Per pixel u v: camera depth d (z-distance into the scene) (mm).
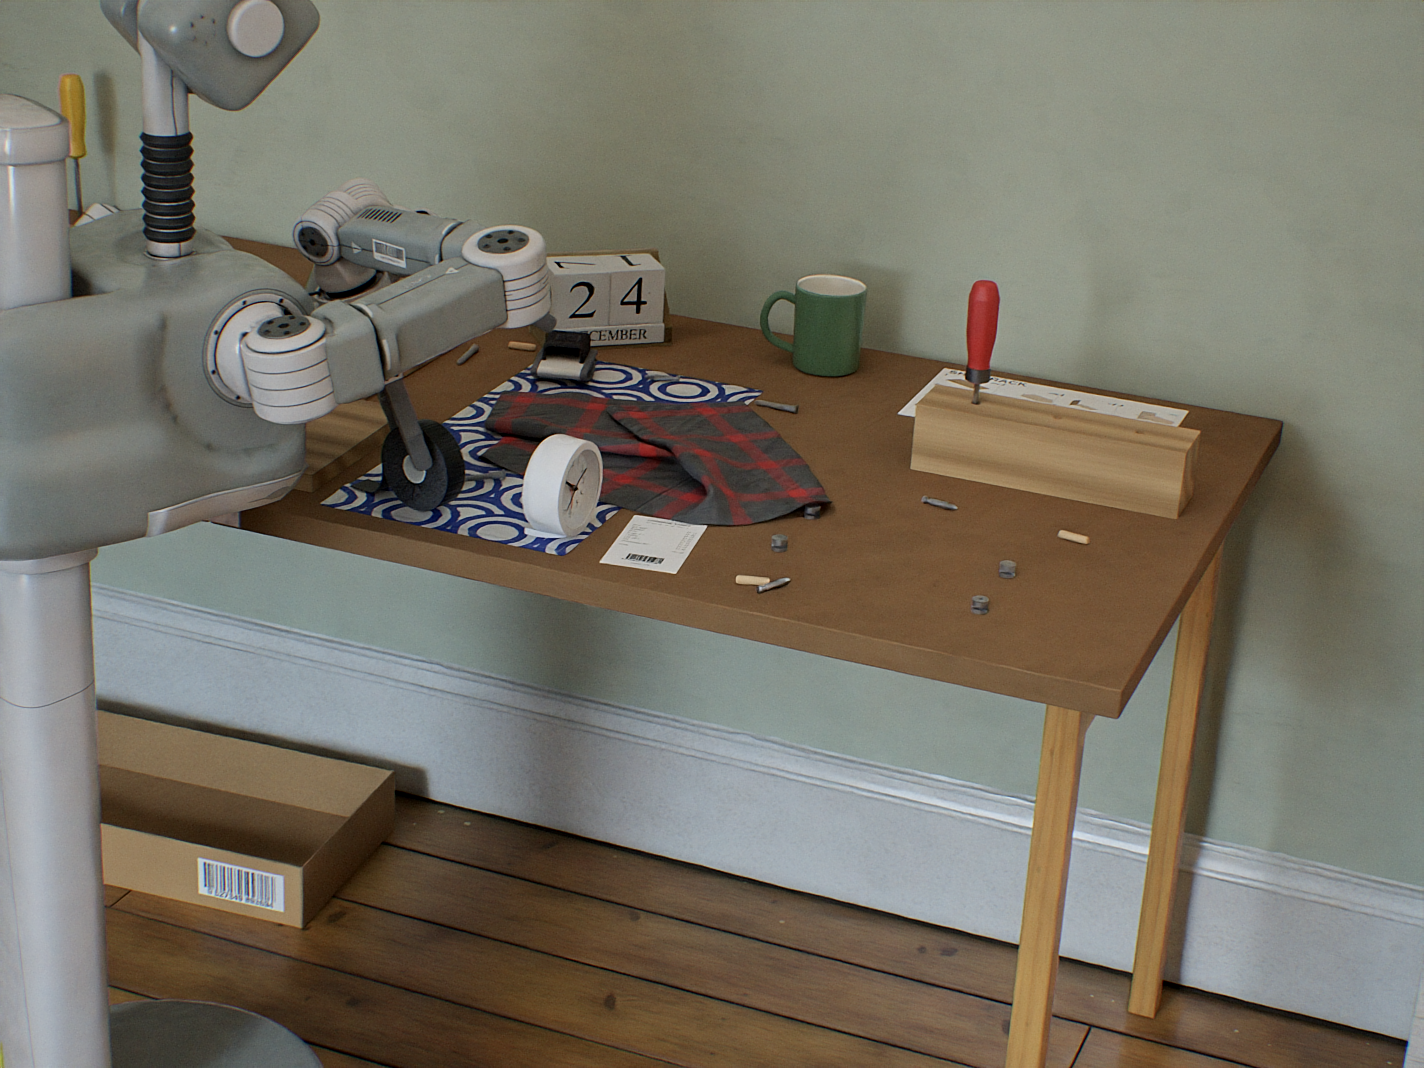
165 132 2152
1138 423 2577
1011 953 3171
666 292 3080
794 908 3243
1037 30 2802
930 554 2419
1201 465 2675
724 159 2993
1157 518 2533
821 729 3206
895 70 2878
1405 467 2815
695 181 3016
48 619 2180
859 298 2843
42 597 2170
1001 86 2839
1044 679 2192
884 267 2964
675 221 3043
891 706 3158
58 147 2048
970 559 2413
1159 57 2763
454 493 2433
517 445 2616
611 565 2356
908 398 2819
